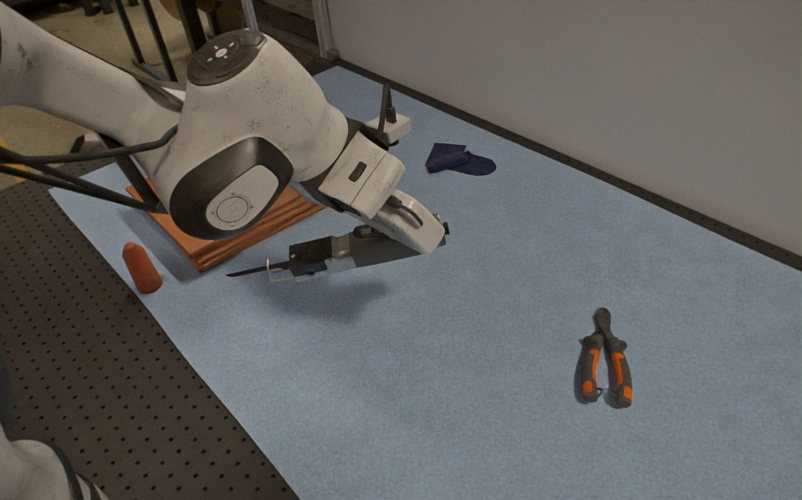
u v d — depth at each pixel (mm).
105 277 1064
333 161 532
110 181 1298
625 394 768
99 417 838
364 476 740
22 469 471
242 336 930
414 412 804
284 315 958
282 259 1062
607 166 1189
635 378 820
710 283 945
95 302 1016
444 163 1234
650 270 976
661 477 712
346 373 862
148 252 1103
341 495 723
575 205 1120
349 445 774
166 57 3407
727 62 911
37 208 1245
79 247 1135
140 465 776
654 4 950
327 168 533
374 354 885
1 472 434
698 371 821
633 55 1023
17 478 462
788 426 750
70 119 491
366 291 986
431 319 929
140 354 921
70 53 458
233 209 489
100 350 933
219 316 966
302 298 984
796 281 935
